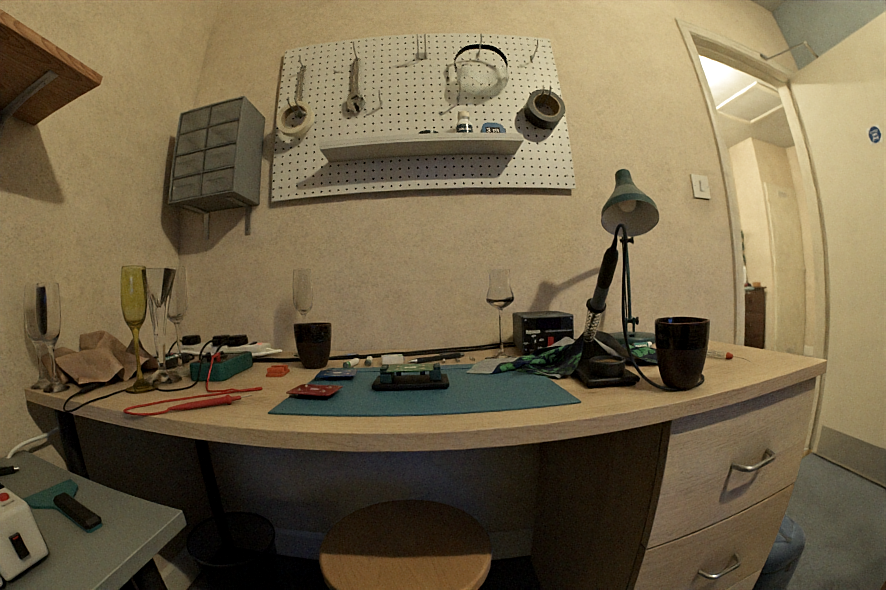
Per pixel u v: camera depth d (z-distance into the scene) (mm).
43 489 251
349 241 947
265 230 947
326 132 922
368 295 948
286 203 946
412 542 535
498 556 940
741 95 1864
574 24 935
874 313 654
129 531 249
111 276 658
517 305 946
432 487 953
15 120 303
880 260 610
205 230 944
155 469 735
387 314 948
